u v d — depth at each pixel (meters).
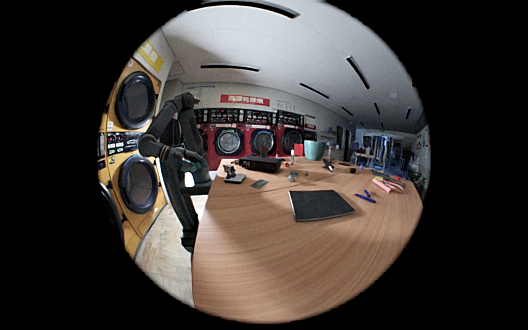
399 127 1.567
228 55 1.001
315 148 1.026
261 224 0.218
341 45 0.449
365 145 5.740
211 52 0.826
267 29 0.513
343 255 0.087
